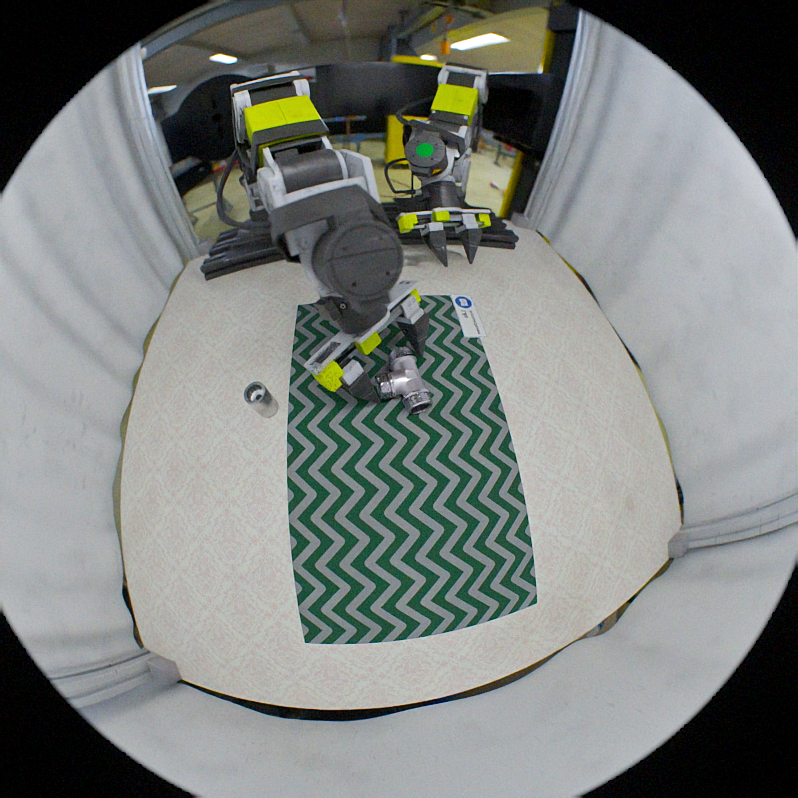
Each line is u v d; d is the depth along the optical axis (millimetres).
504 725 90
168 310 408
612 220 334
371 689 172
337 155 144
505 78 370
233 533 251
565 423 326
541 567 242
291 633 203
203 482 274
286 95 110
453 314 397
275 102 109
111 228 195
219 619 197
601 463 299
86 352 203
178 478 272
